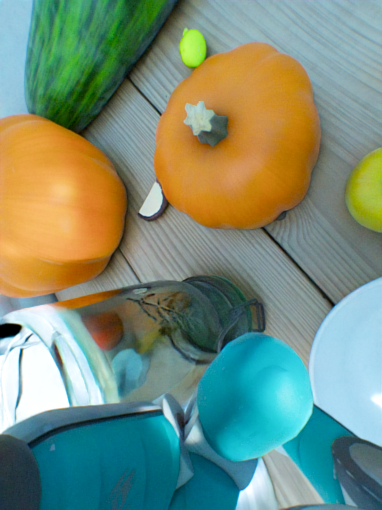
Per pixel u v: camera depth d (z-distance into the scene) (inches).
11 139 11.64
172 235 13.96
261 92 7.62
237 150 7.80
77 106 14.57
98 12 11.84
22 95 18.84
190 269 13.41
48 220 11.21
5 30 16.76
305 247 10.54
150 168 14.65
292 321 10.86
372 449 2.98
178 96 9.05
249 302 10.50
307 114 7.57
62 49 12.80
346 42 9.83
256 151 7.57
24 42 17.29
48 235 11.29
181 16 13.37
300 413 2.03
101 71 13.39
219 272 12.54
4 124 12.48
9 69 17.71
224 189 8.09
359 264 9.61
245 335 2.43
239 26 11.82
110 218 13.44
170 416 2.58
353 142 9.64
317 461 3.09
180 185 8.97
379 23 9.47
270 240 11.26
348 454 2.89
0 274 12.21
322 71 10.15
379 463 2.85
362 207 7.58
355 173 7.77
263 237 11.40
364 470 2.75
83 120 15.63
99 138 16.77
